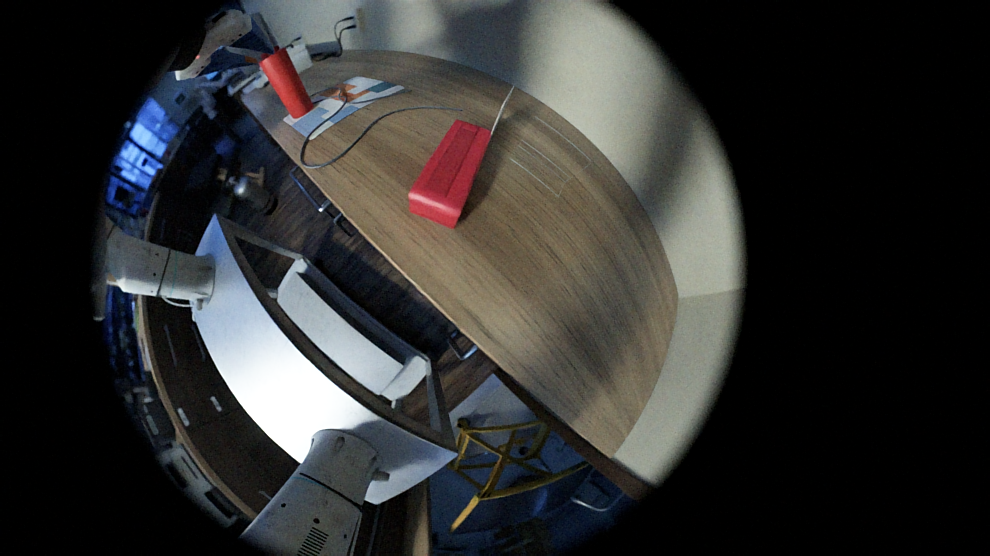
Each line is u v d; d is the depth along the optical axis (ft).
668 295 0.486
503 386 2.881
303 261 2.699
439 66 0.907
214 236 0.955
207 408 0.664
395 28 0.759
